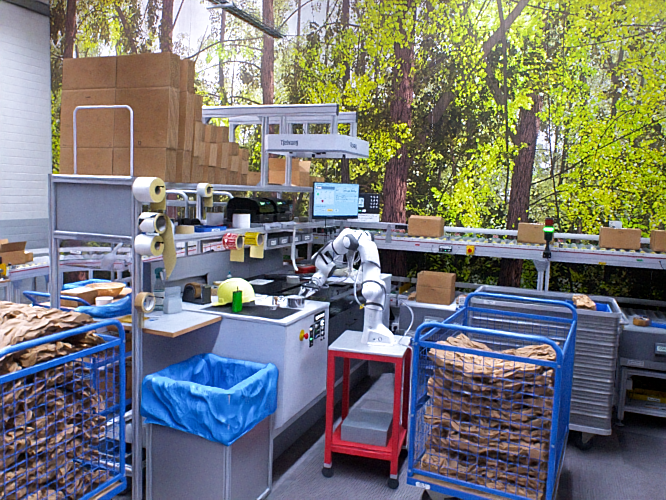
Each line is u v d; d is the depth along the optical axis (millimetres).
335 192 4810
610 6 5083
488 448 2780
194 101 3197
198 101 3212
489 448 2777
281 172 5011
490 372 2833
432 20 5673
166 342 3515
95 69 3081
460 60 5604
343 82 6072
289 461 3650
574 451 3943
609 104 5150
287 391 3285
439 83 5698
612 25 5090
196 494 2897
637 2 5003
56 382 2488
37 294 3733
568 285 5404
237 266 4531
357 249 3482
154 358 3560
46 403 2360
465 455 2973
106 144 3063
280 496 3216
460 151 5676
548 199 5408
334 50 6080
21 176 7291
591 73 5184
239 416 2833
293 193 6398
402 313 4955
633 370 4340
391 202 5983
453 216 5755
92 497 2661
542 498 2796
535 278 5510
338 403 4675
